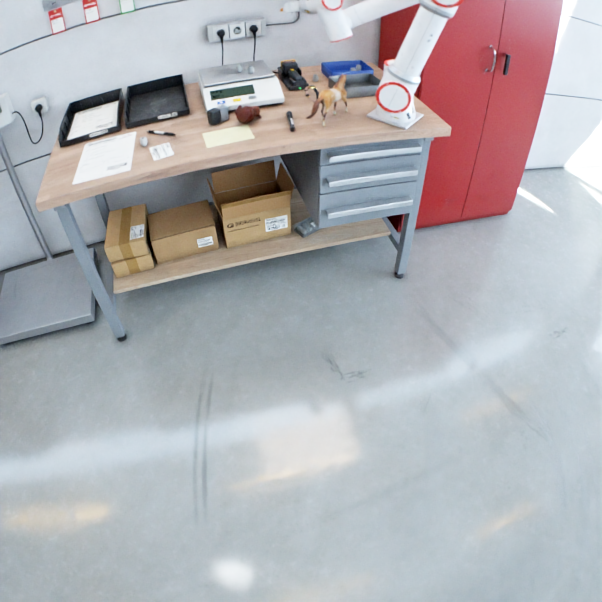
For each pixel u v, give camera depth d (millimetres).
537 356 1909
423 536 1436
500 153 2152
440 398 1800
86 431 1718
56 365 1929
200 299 2170
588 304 2104
